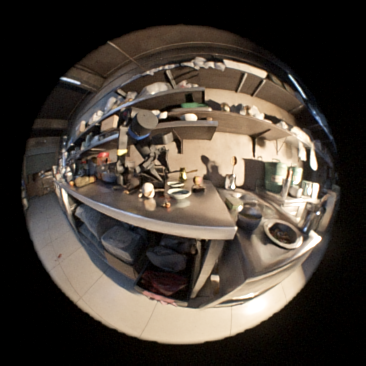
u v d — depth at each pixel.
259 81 0.285
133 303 0.247
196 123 0.453
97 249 0.600
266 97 0.443
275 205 0.370
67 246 0.425
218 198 0.371
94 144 0.646
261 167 0.719
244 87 0.466
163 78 0.513
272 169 0.539
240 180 0.797
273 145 0.630
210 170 0.842
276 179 0.516
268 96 0.409
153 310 0.228
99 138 0.664
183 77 0.509
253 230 0.224
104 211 0.268
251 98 0.559
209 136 0.676
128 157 0.994
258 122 0.396
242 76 0.329
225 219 0.216
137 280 0.300
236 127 0.575
